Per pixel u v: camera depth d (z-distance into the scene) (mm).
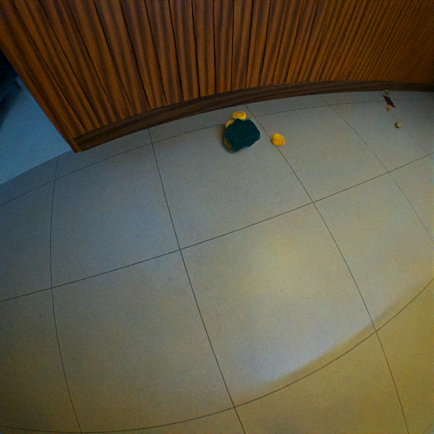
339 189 846
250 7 637
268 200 832
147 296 676
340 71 1056
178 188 875
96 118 891
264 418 468
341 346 557
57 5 407
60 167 982
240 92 1049
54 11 419
